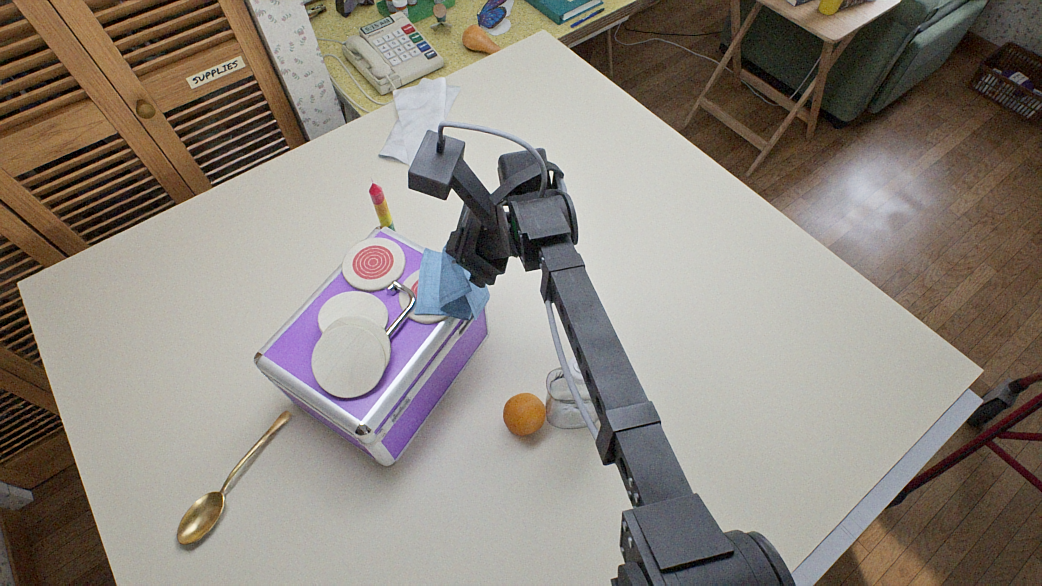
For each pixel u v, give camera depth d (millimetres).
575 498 887
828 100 2357
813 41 2274
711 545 306
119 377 1003
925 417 950
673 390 980
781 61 2439
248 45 1189
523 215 573
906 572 1566
